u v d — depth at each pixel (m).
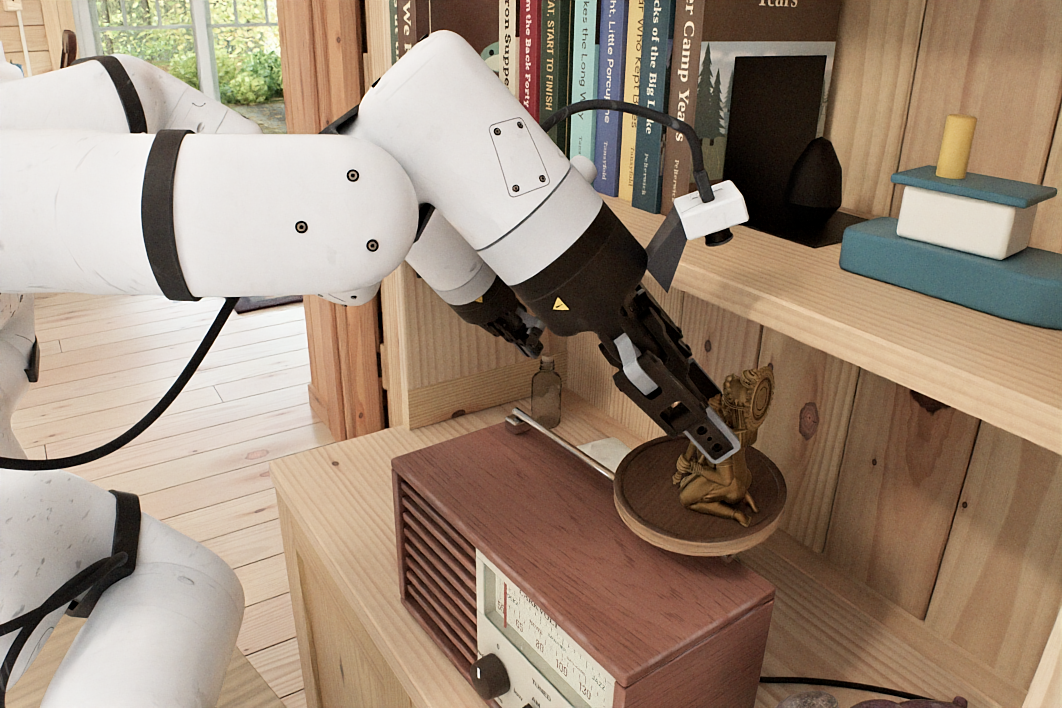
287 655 1.514
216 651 0.499
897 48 0.650
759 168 0.679
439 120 0.413
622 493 0.565
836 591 0.784
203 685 0.473
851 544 0.799
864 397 0.751
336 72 1.837
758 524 0.528
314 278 0.373
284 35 1.976
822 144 0.631
